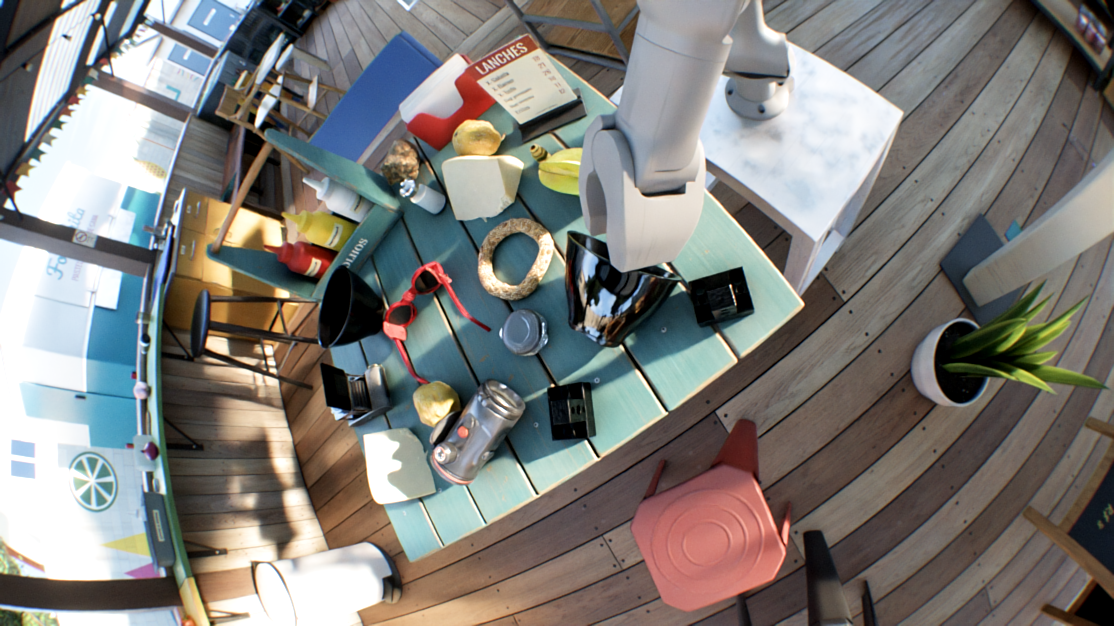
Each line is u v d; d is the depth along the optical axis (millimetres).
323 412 1956
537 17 1325
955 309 751
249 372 2079
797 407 986
